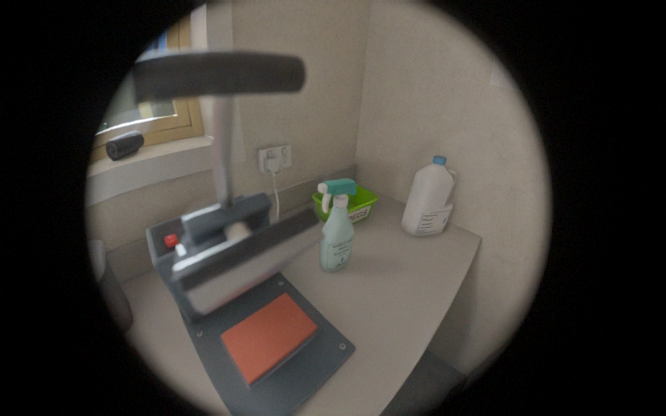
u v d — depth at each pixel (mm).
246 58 122
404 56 669
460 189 696
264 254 187
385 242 656
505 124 527
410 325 419
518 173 543
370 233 694
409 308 455
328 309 453
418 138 747
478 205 667
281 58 139
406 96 721
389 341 390
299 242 208
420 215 636
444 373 1001
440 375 1004
